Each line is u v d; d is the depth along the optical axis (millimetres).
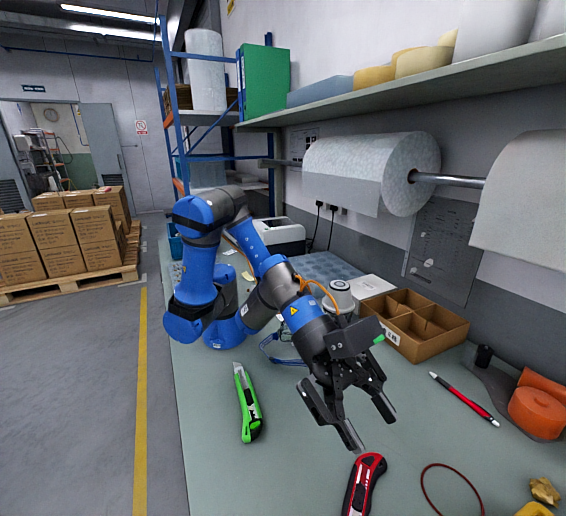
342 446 468
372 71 606
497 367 625
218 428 502
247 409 519
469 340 774
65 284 2513
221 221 481
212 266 525
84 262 2616
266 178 1941
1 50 4023
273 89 1305
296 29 1283
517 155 429
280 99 1335
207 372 628
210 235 474
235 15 1939
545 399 483
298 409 535
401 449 462
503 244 452
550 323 598
